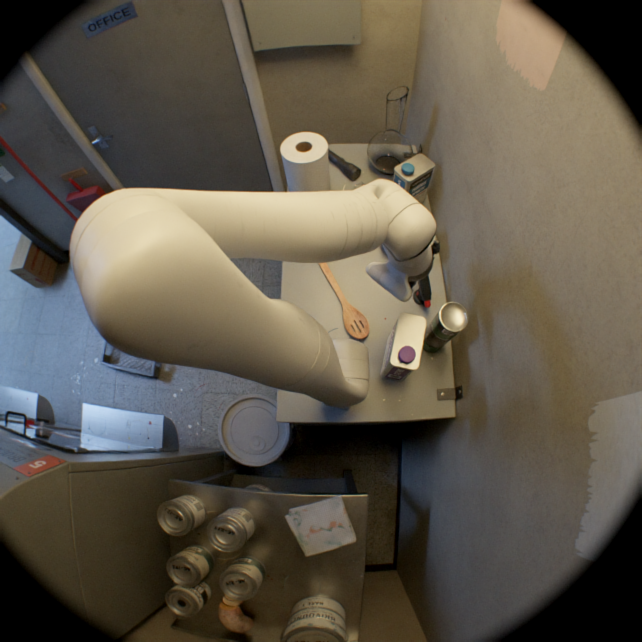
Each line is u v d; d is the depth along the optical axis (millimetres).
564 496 297
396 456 1573
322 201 290
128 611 572
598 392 272
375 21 760
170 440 1271
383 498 1504
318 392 423
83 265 164
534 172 394
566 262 345
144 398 1789
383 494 1512
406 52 865
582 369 310
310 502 853
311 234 286
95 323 161
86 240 169
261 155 1408
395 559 1320
